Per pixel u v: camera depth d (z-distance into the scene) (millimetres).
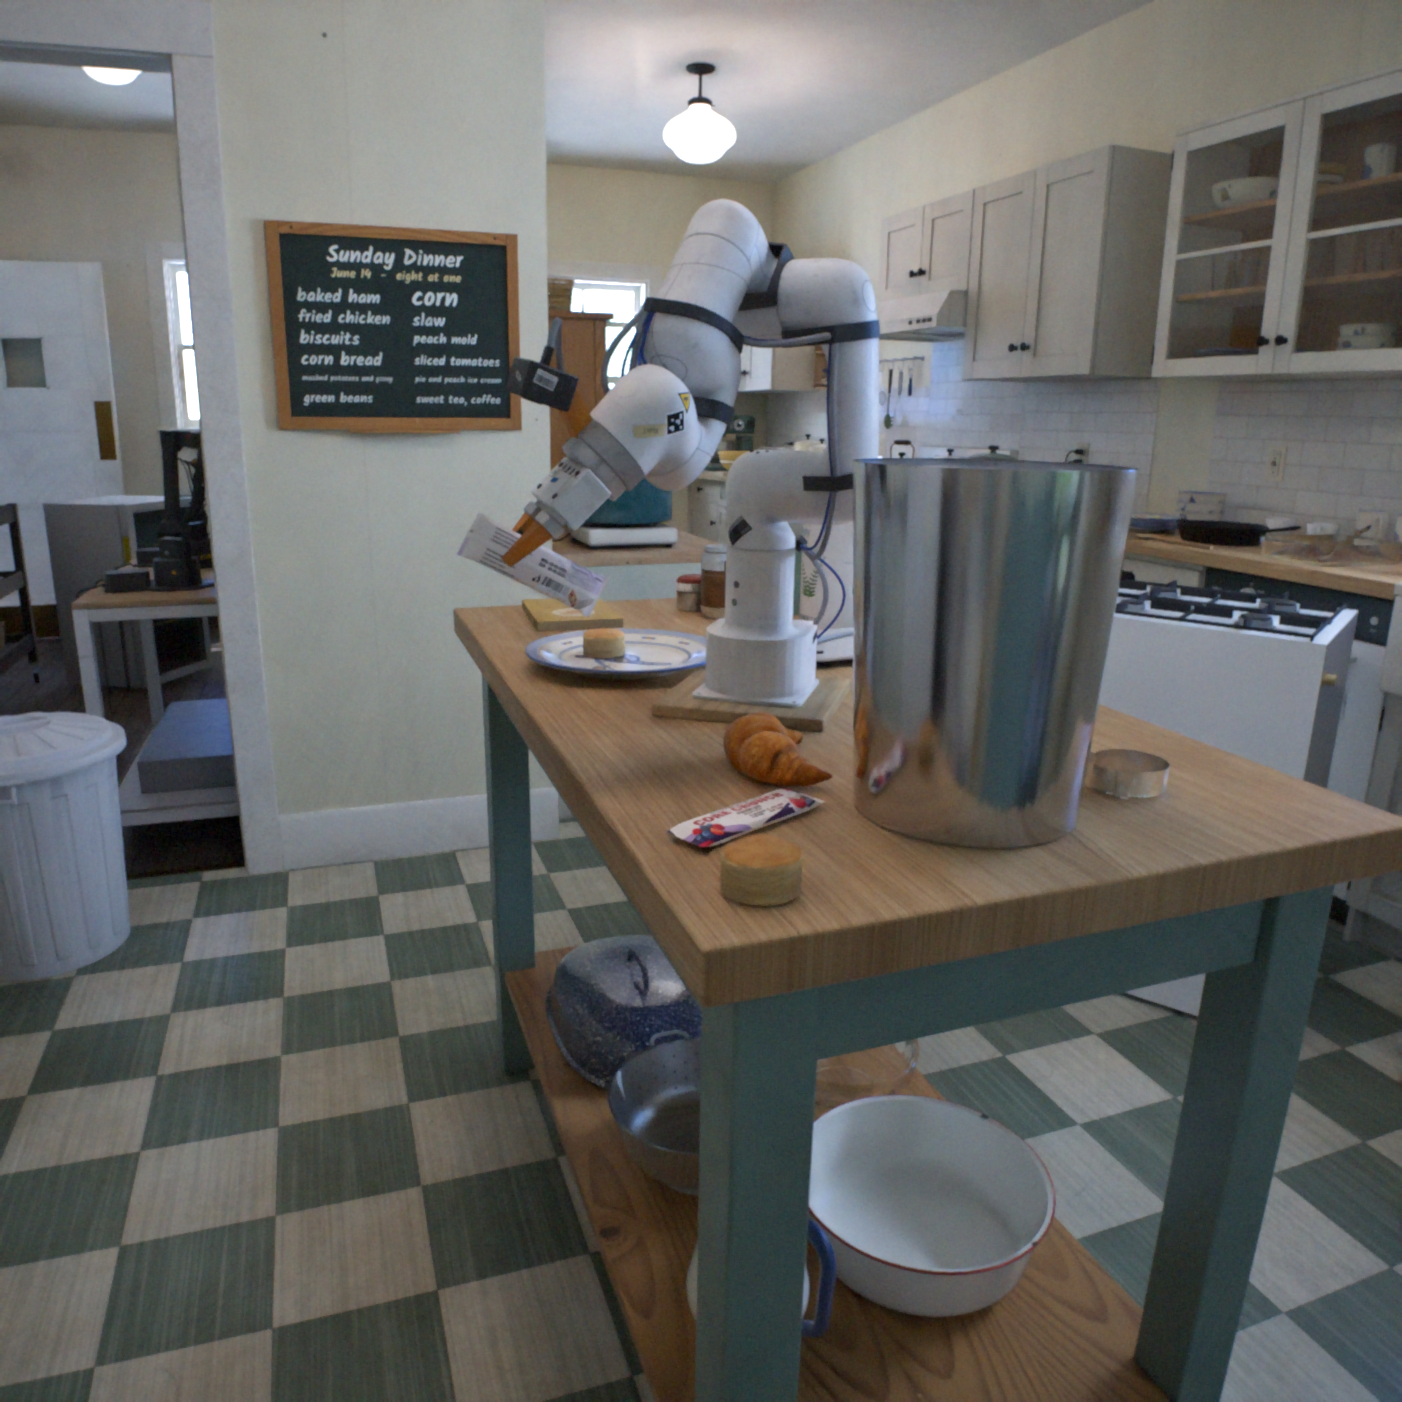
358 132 2487
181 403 5857
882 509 799
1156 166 3494
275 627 2716
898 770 841
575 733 1118
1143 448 3825
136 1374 1322
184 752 3073
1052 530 748
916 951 725
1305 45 3036
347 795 2893
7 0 2161
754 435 7047
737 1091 753
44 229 5376
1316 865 853
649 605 1893
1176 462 3689
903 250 4682
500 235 2642
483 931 2551
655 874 774
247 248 2470
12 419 5406
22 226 5338
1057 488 738
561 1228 1606
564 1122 1521
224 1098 1895
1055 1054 2076
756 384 6339
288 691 2768
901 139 5192
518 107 2595
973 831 823
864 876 776
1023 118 4300
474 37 2519
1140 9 3635
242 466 2575
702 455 992
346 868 2891
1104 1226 1617
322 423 2612
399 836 2959
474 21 2510
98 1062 1987
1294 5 3054
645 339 965
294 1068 1991
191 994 2238
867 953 711
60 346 5395
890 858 808
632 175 6345
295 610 2722
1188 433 3624
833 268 1030
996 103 4458
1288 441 3232
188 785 3044
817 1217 1200
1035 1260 1270
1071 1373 1110
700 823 837
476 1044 2086
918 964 729
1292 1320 1432
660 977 1747
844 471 1086
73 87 4632
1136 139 3721
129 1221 1588
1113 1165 1756
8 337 5307
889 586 808
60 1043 2044
